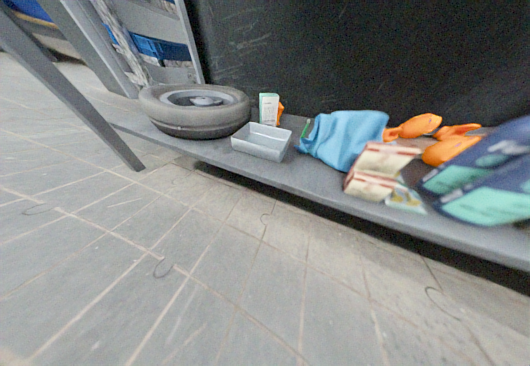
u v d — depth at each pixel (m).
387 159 0.266
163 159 0.702
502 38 0.483
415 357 0.289
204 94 0.658
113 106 1.131
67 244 0.408
